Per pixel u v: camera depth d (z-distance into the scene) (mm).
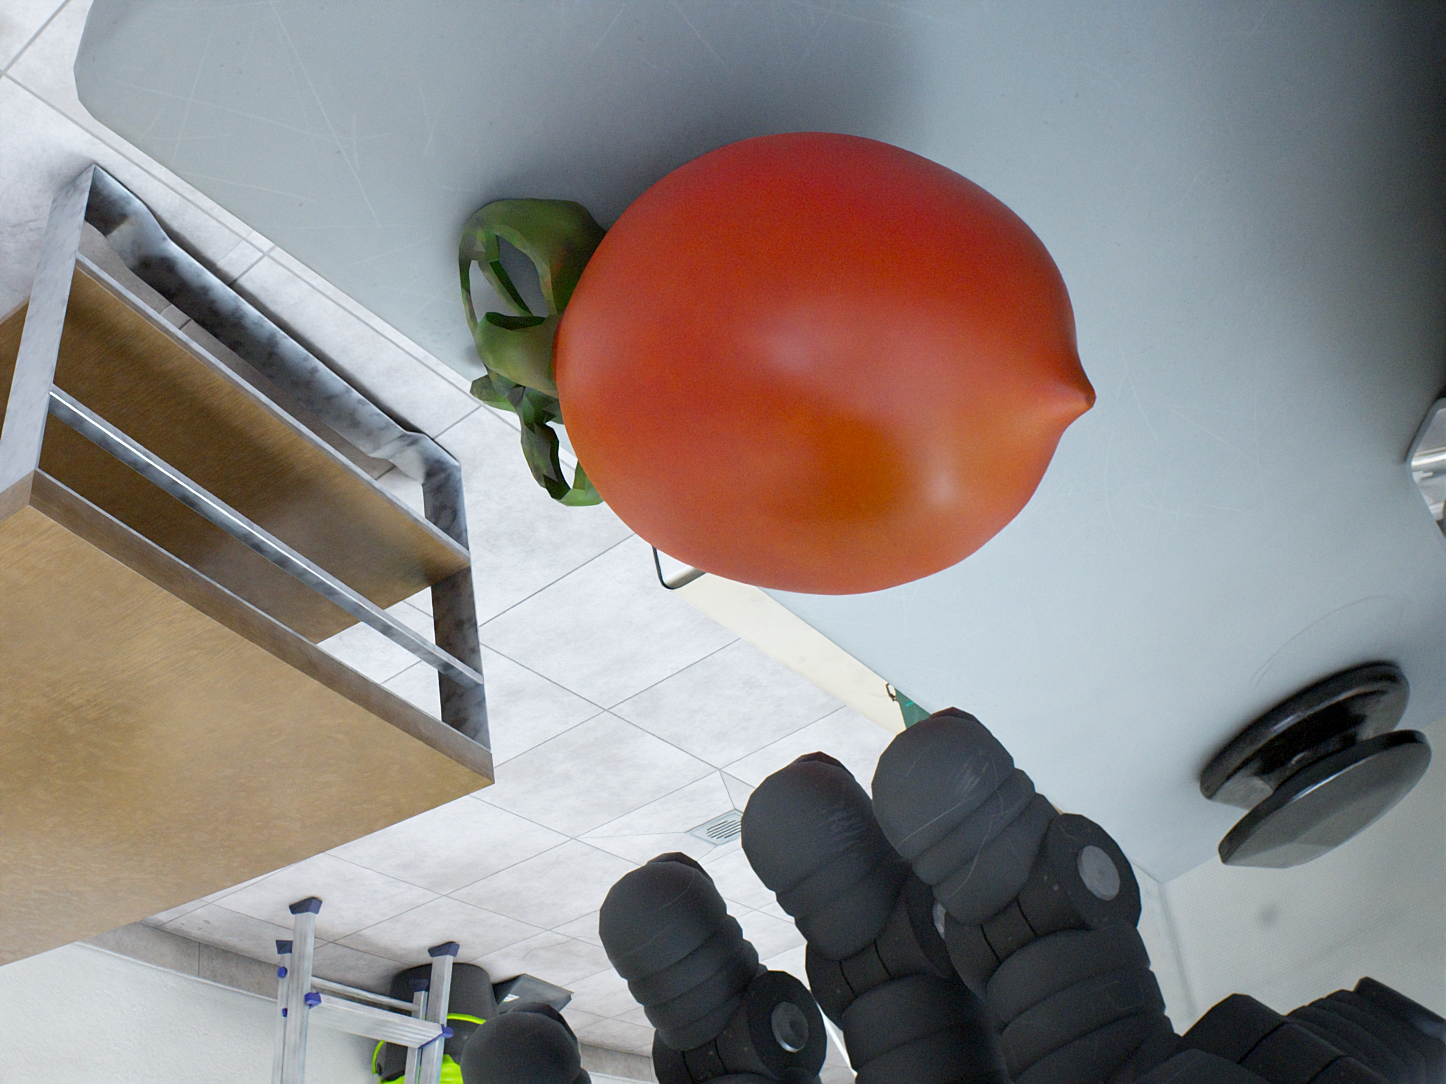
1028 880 105
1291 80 172
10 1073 2226
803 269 133
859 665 808
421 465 1632
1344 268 201
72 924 1574
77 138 1272
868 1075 115
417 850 2436
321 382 1490
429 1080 2607
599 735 2157
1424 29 163
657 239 149
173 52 165
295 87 171
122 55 167
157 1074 2466
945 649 280
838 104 176
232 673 1161
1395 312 210
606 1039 3461
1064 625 278
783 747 2240
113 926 1579
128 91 169
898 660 282
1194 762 347
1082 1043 92
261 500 1426
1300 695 322
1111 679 300
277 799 1338
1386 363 221
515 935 2793
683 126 178
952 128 179
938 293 128
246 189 182
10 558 1030
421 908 2646
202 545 1476
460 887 2576
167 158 178
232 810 1352
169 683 1169
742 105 176
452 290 197
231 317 1413
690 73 172
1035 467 134
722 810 2404
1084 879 103
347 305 1451
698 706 2111
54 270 1197
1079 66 171
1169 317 209
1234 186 187
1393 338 216
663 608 1900
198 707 1200
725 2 164
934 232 131
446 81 171
